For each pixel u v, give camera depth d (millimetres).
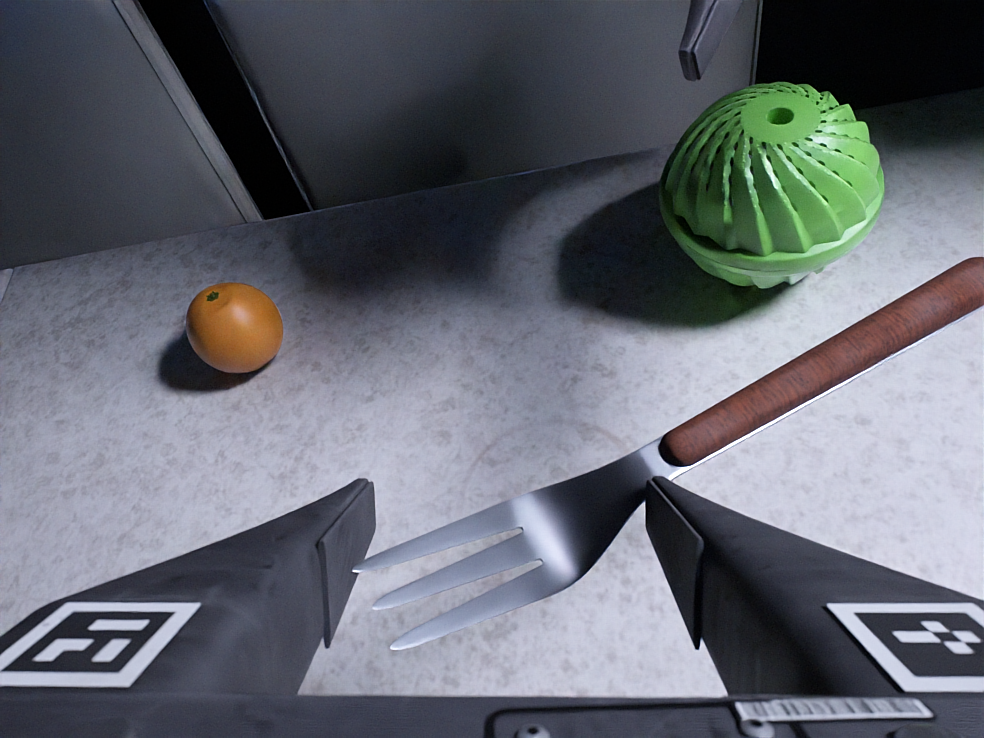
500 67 652
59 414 411
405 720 59
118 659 79
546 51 640
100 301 453
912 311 190
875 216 309
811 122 294
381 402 369
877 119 397
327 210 453
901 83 867
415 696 62
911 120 392
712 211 310
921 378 316
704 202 312
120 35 638
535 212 415
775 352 337
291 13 616
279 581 105
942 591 92
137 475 377
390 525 332
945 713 58
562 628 293
